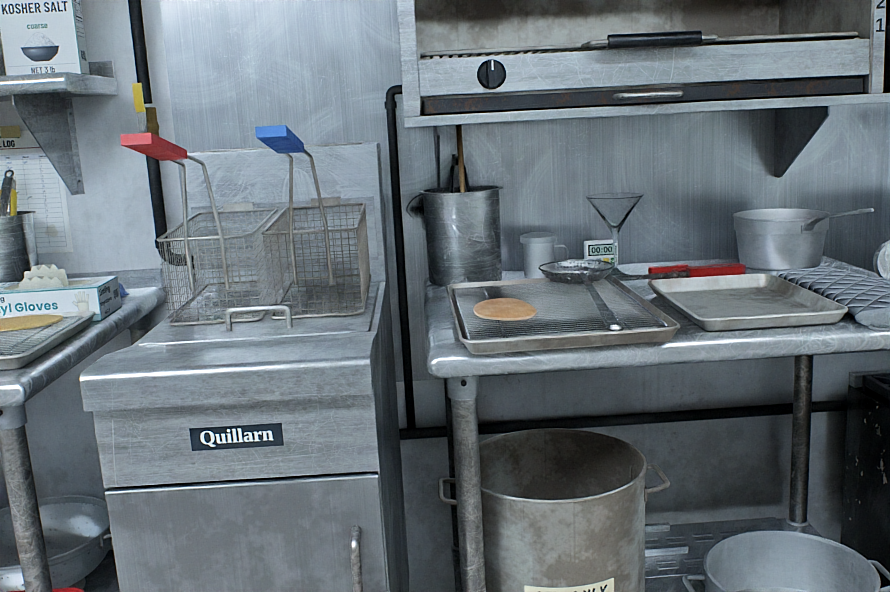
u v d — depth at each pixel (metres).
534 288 1.632
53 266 1.693
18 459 1.338
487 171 1.997
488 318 1.391
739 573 1.771
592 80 1.535
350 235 1.777
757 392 2.137
